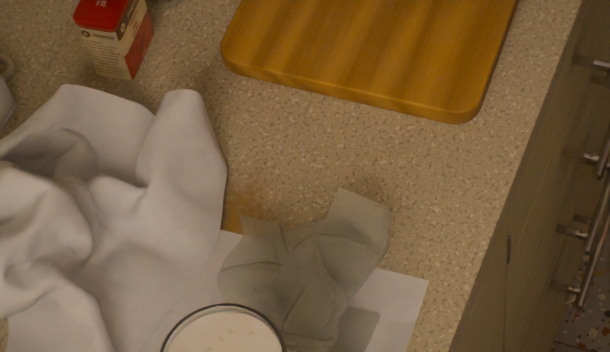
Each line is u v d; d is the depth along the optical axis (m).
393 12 1.108
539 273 1.430
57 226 0.966
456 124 1.061
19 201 0.977
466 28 1.091
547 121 1.165
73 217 0.973
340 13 1.113
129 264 1.012
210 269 1.013
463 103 1.051
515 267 1.230
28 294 0.947
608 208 2.045
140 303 0.996
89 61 1.136
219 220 1.029
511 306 1.281
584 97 1.377
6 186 0.971
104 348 0.960
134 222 1.030
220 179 1.047
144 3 1.108
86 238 0.989
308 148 1.065
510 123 1.058
